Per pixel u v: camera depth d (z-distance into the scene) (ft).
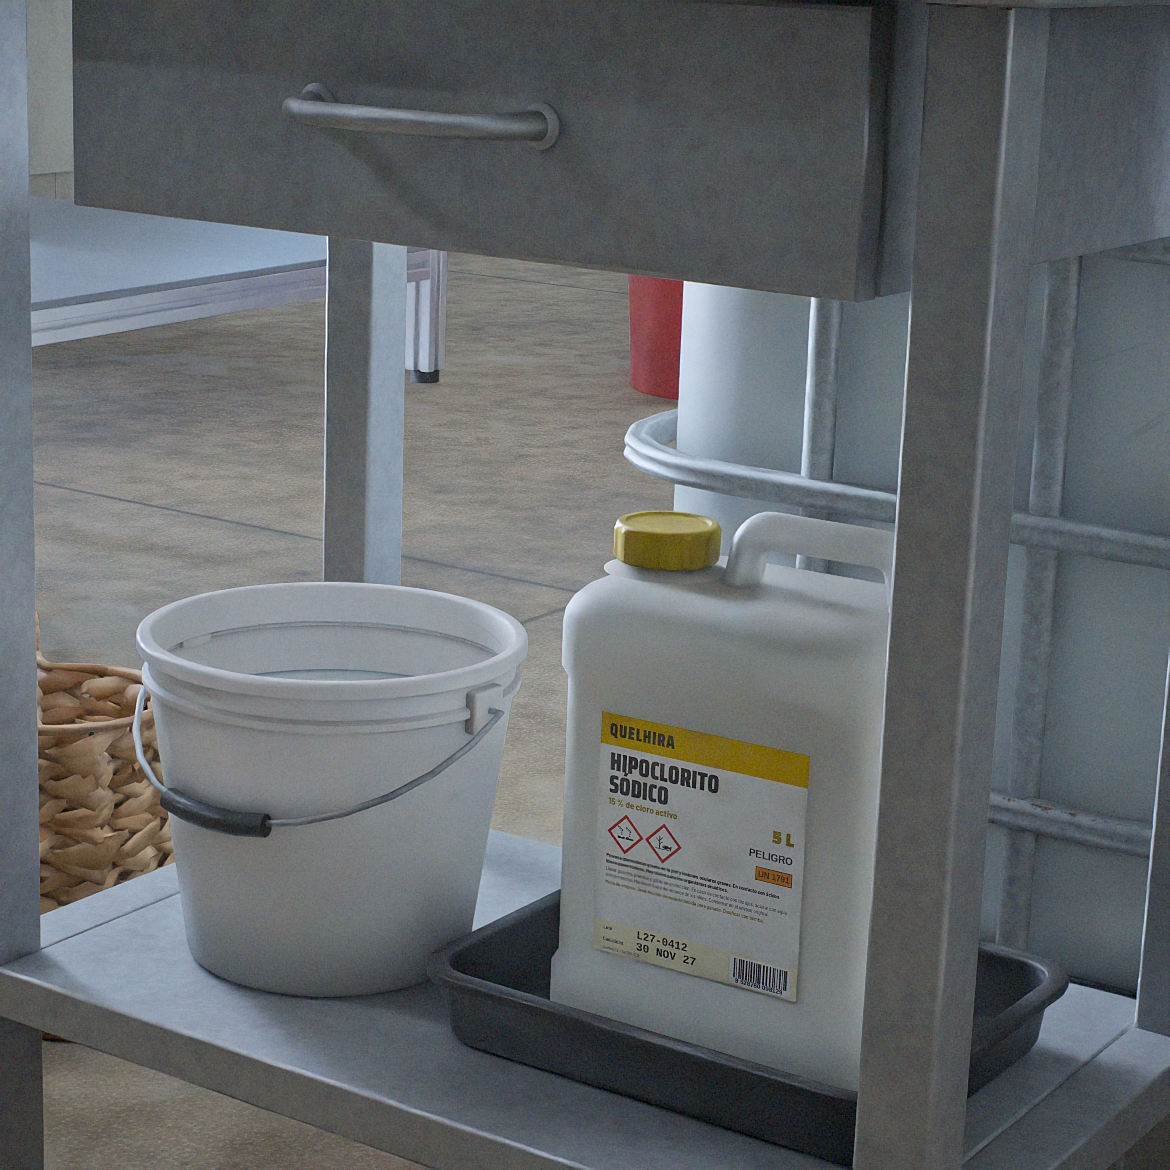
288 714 4.692
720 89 3.758
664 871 4.544
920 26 3.716
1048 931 5.520
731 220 3.788
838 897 4.389
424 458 12.841
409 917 4.893
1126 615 5.276
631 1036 4.434
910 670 3.784
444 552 11.026
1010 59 3.535
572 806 4.638
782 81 3.701
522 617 10.077
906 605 3.768
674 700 4.464
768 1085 4.297
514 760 8.408
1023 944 5.470
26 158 4.716
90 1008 4.866
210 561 10.741
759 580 4.571
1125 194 4.409
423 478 12.403
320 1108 4.589
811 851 4.388
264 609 5.294
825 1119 4.290
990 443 3.682
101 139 4.429
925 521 3.727
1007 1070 4.704
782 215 3.740
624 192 3.879
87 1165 5.658
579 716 4.589
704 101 3.776
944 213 3.623
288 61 4.179
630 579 4.588
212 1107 5.947
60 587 10.264
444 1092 4.537
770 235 3.757
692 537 4.574
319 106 3.985
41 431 13.144
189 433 13.225
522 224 3.989
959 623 3.727
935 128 3.607
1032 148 3.634
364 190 4.143
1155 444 5.179
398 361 5.702
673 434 6.140
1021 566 5.377
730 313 5.651
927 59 3.596
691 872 4.516
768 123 3.726
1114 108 4.313
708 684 4.417
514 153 3.973
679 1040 4.417
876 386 5.492
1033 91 3.607
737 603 4.456
